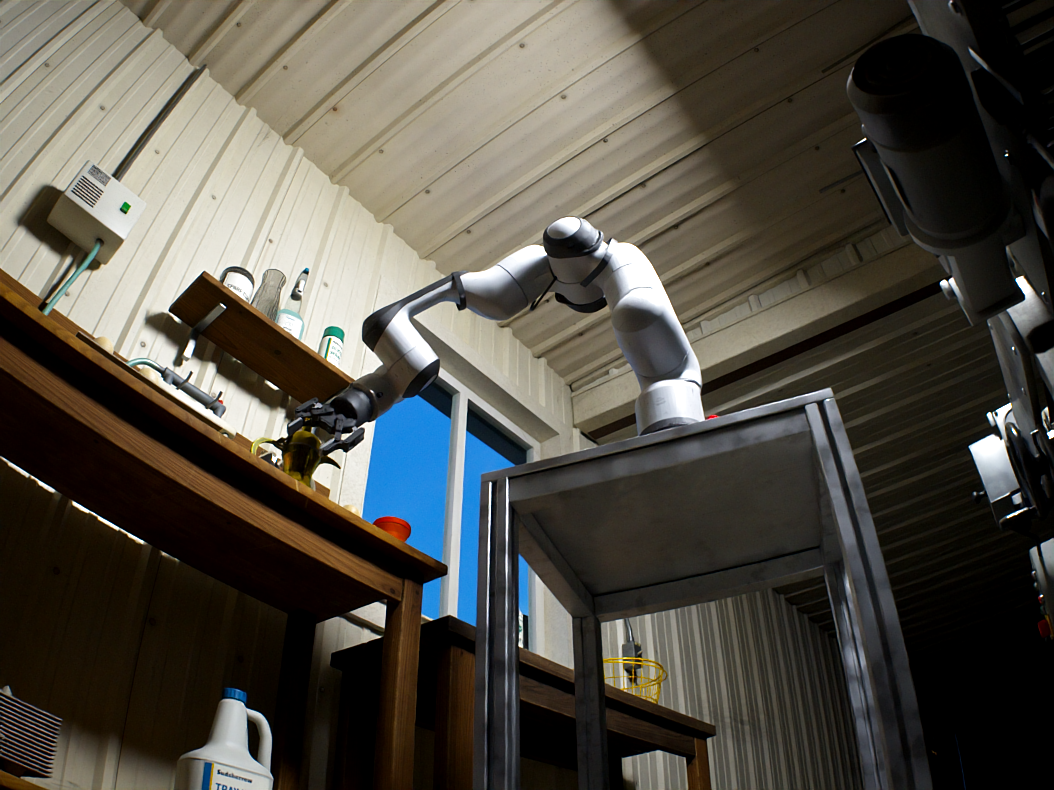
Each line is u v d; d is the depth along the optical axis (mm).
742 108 2342
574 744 2141
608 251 1440
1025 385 908
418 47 2172
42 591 1142
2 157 1392
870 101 618
